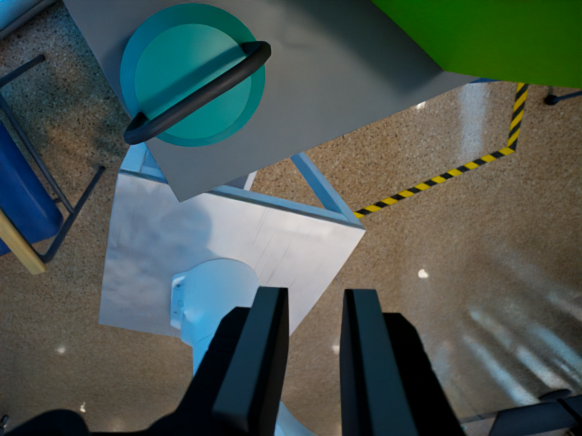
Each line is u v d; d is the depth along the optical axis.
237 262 0.529
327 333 2.009
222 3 0.299
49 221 0.879
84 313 1.804
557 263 1.759
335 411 2.888
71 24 0.983
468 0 0.196
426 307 1.940
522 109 1.174
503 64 0.240
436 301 1.911
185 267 0.538
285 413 0.323
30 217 0.862
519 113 1.184
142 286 0.561
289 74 0.341
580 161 1.331
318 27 0.312
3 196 0.818
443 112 1.181
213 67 0.171
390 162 1.311
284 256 0.532
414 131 1.229
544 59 0.204
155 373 2.217
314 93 0.353
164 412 2.665
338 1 0.296
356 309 0.054
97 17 0.301
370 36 0.316
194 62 0.169
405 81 0.343
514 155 1.301
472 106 1.166
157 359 2.099
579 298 1.989
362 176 1.347
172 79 0.174
